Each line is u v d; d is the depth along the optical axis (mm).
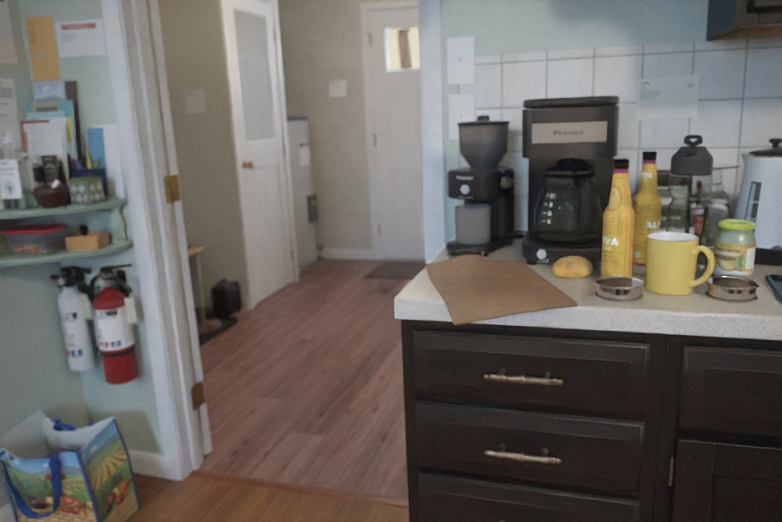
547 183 1288
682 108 1466
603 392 1055
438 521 1214
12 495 1936
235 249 4076
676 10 1425
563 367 1065
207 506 2050
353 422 2573
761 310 964
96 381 2231
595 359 1046
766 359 971
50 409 2118
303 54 5183
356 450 2357
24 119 1984
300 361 3239
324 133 5295
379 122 5131
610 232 1100
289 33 5175
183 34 3818
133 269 2061
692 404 1020
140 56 1921
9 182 1800
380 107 5098
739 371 981
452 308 1052
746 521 1037
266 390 2911
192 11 3764
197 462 2270
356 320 3844
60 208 1826
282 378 3038
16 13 1940
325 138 5303
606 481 1095
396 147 5149
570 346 1059
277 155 4470
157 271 2042
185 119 3955
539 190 1413
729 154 1461
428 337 1133
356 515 1973
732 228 1080
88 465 1843
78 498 1851
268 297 4419
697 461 1035
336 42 5076
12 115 1940
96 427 1947
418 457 1204
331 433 2491
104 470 1900
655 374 1042
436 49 1588
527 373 1087
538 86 1550
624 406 1055
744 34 1388
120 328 2013
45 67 1973
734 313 956
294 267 4764
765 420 987
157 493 2134
